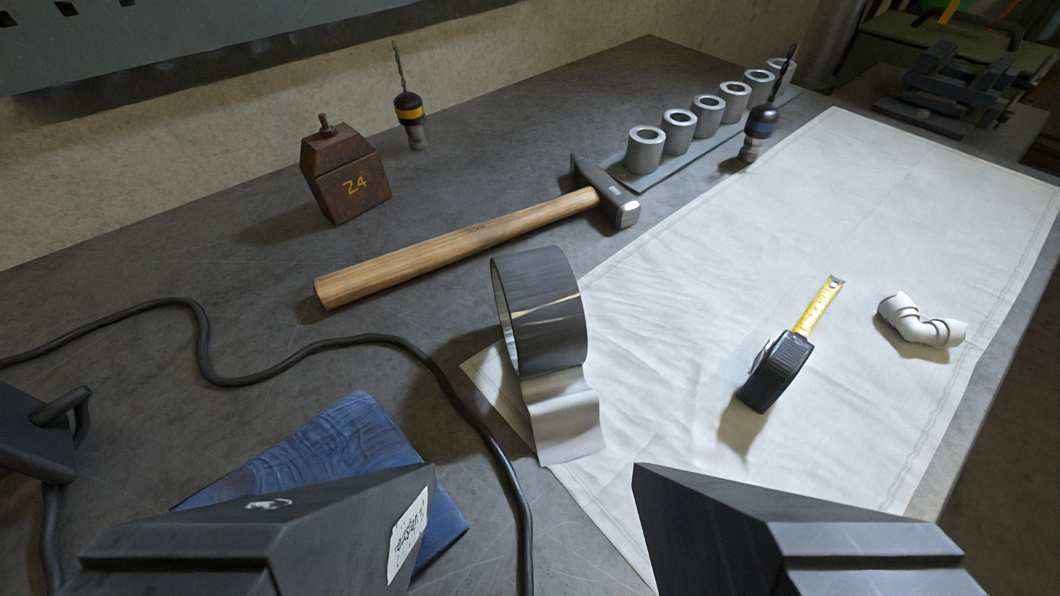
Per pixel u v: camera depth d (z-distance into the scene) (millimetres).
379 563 96
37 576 246
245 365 338
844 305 383
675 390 326
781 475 286
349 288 365
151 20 361
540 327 269
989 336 362
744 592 68
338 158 408
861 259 421
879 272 410
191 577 55
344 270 374
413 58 559
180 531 59
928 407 319
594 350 349
